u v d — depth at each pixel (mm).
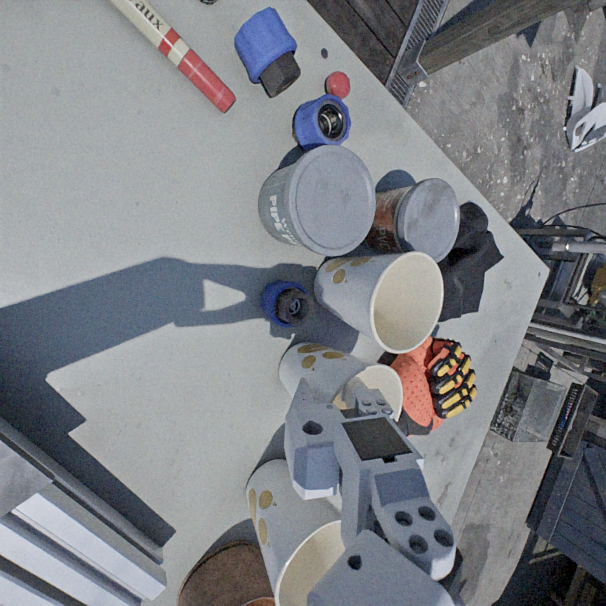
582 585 4544
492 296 537
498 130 1847
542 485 3428
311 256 331
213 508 328
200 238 269
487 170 1865
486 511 2830
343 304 281
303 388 243
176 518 308
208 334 289
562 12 1958
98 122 219
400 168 372
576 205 2586
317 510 277
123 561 248
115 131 225
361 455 139
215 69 251
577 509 3160
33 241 213
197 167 258
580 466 3246
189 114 247
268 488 314
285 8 270
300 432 178
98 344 245
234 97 246
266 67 242
